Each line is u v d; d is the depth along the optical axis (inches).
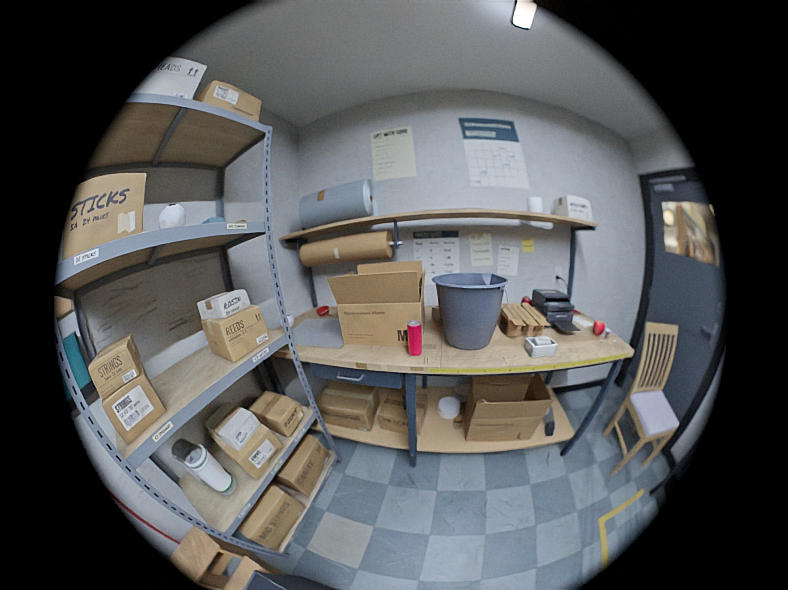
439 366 25.94
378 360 28.89
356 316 32.61
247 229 20.57
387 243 41.59
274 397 32.08
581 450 26.68
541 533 11.90
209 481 11.36
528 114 26.57
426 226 46.67
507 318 30.80
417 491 32.40
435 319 42.01
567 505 14.82
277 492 21.06
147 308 13.87
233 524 8.63
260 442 20.89
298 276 55.05
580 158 26.22
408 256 50.35
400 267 39.72
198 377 16.03
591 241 34.19
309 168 47.58
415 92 32.40
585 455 24.45
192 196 19.33
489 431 34.93
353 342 34.46
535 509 18.69
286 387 47.91
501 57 11.78
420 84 28.57
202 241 19.64
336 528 22.65
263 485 17.60
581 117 18.49
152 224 12.64
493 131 32.60
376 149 41.95
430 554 16.00
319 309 52.18
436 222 45.72
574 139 24.19
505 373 23.81
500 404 30.94
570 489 18.35
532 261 42.18
